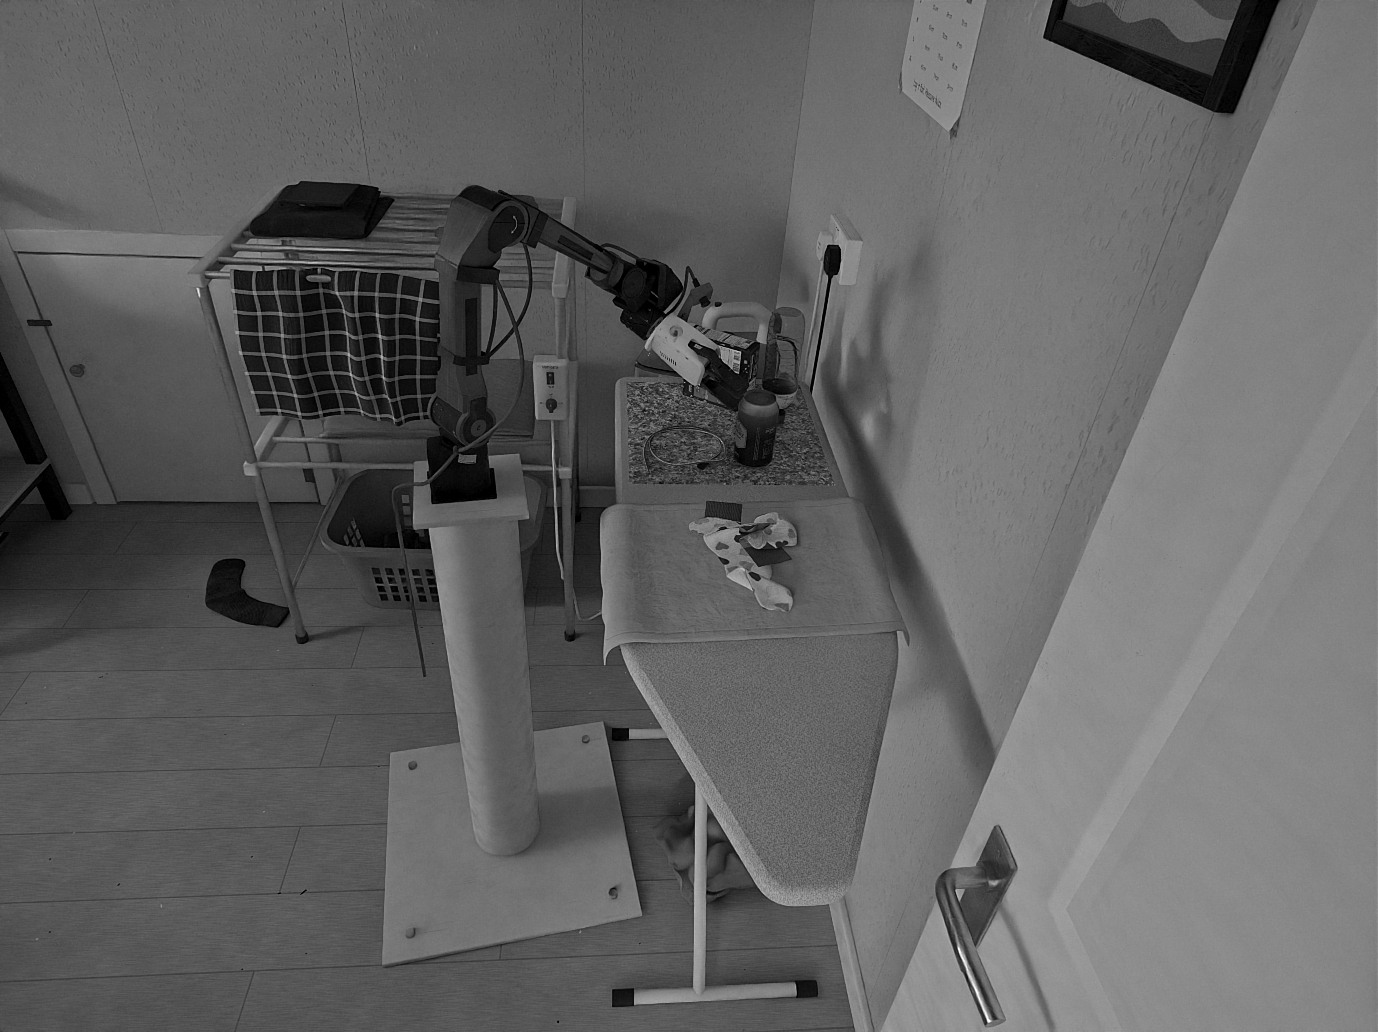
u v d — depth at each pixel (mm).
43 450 2498
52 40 1951
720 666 1099
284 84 2037
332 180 2172
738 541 1297
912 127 1358
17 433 2423
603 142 2166
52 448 2559
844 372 1743
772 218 2311
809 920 1755
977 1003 671
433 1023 1559
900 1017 996
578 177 2211
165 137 2086
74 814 1841
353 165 2155
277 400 1840
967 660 1140
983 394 1096
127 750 1975
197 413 2512
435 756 1997
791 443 1529
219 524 2630
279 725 2055
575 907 1733
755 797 948
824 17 1921
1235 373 470
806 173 2090
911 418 1356
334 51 2004
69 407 2471
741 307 1691
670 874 1816
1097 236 842
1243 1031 475
